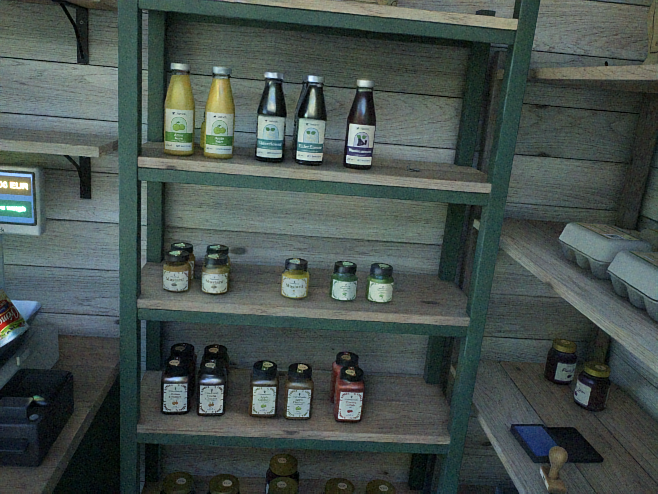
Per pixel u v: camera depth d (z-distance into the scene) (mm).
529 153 1441
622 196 1456
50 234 1420
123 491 1290
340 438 1291
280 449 1619
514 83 1107
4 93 1327
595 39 1378
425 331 1235
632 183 1421
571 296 936
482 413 1298
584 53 1385
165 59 1296
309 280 1373
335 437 1290
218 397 1289
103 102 1346
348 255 1482
